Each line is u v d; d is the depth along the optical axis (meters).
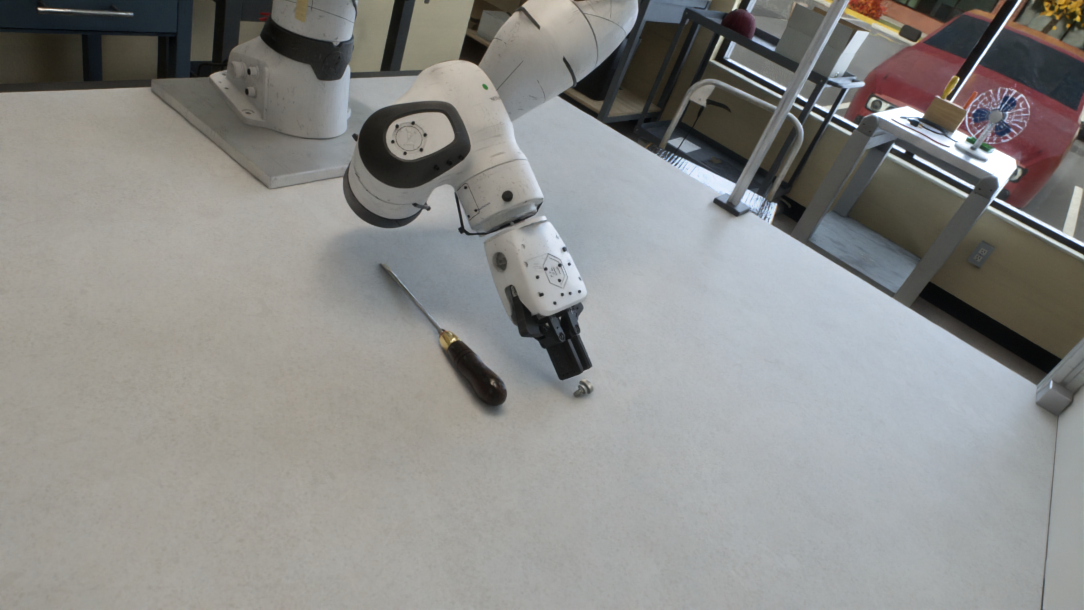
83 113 0.912
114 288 0.680
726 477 0.755
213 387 0.624
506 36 0.795
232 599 0.482
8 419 0.534
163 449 0.558
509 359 0.795
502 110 0.763
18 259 0.669
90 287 0.671
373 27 2.575
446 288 0.865
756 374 0.943
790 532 0.719
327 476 0.589
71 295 0.655
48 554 0.466
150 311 0.672
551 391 0.774
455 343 0.750
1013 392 1.166
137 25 1.474
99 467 0.527
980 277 3.607
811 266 1.314
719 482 0.745
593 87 3.977
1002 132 2.918
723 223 1.339
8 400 0.547
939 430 0.985
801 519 0.740
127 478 0.528
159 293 0.695
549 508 0.640
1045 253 3.408
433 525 0.585
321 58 0.967
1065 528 0.836
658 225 1.230
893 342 1.167
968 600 0.725
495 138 0.748
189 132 0.962
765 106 2.283
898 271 3.388
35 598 0.443
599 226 1.148
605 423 0.761
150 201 0.809
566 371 0.767
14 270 0.657
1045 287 3.446
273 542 0.526
